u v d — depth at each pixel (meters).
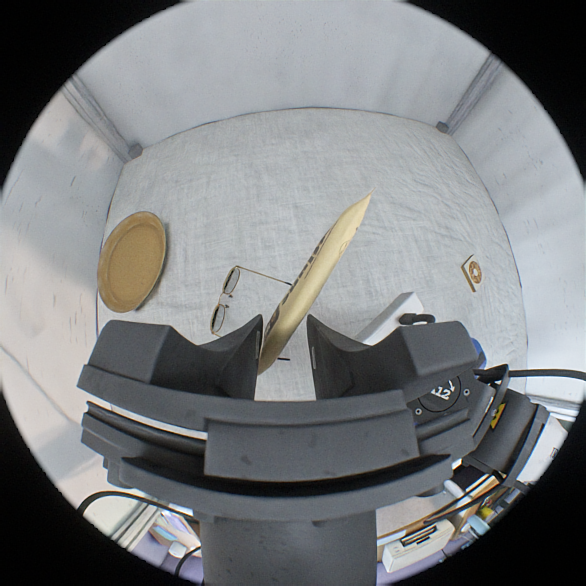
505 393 0.091
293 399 0.318
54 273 0.204
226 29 0.150
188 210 0.379
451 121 0.413
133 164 0.416
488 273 0.368
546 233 0.228
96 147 0.272
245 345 0.087
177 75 0.239
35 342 0.136
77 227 0.271
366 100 0.418
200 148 0.416
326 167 0.402
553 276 0.227
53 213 0.185
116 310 0.313
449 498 0.471
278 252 0.363
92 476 0.127
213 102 0.368
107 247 0.344
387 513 0.579
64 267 0.235
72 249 0.260
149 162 0.413
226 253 0.362
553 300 0.228
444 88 0.289
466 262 0.357
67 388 0.185
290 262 0.360
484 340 0.337
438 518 0.071
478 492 0.349
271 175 0.395
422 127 0.465
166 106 0.321
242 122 0.436
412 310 0.178
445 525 0.314
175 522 0.431
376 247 0.369
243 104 0.409
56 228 0.203
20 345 0.096
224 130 0.429
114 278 0.343
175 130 0.422
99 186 0.330
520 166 0.245
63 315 0.226
